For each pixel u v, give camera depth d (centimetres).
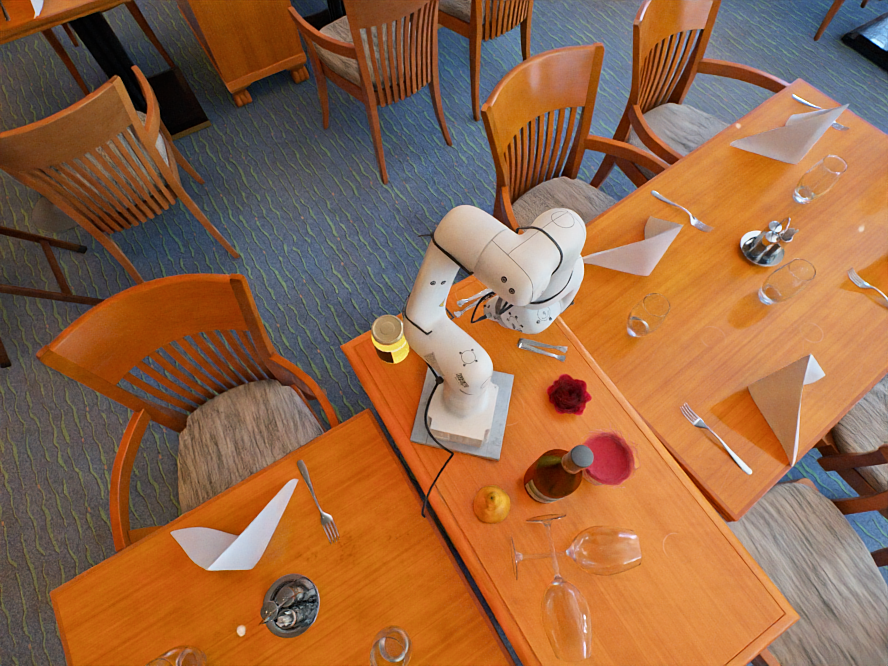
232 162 243.1
